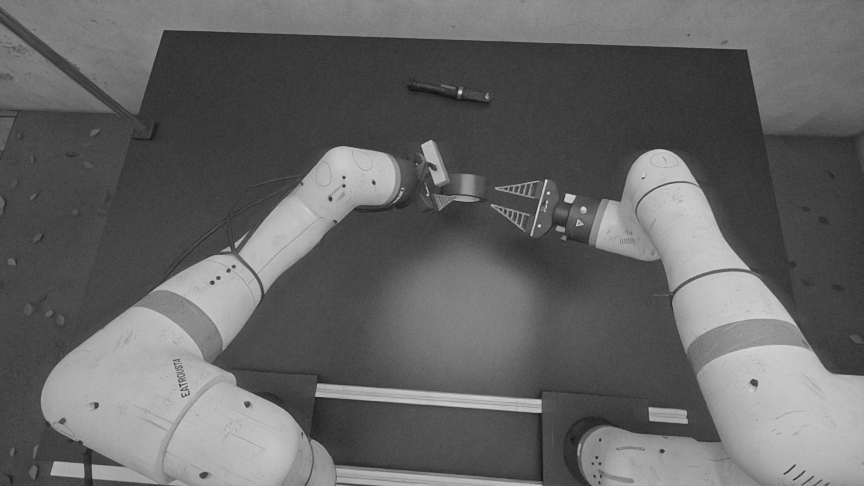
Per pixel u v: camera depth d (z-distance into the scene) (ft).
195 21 5.248
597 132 4.121
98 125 7.384
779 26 4.833
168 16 5.193
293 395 3.370
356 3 4.846
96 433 1.409
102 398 1.418
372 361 3.545
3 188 7.071
